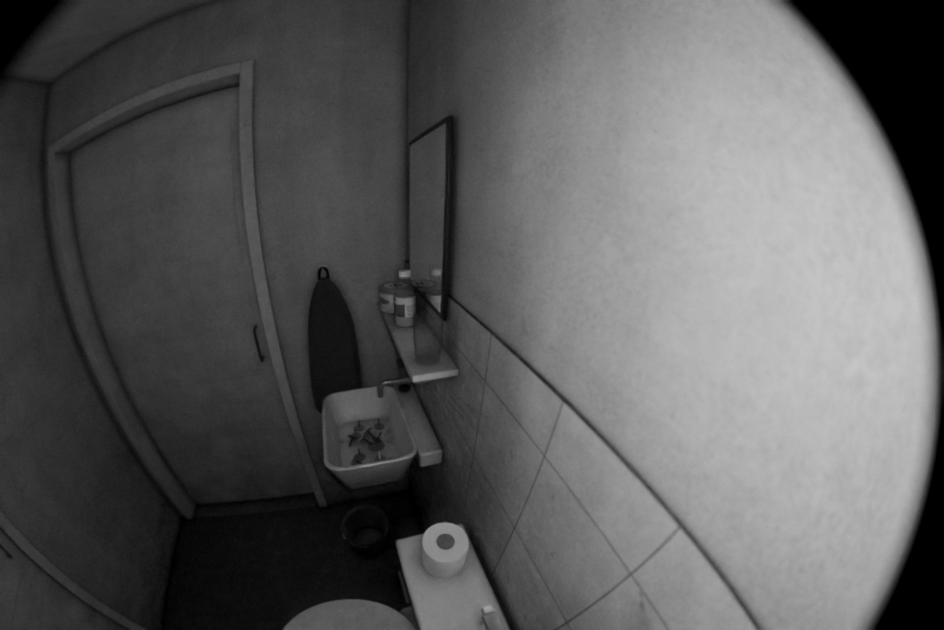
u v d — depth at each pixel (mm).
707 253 153
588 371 311
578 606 319
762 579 97
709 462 169
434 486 1091
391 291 936
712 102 95
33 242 419
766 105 55
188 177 741
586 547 313
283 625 992
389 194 927
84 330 742
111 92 365
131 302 867
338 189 873
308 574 1240
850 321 51
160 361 1030
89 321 774
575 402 338
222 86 596
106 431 902
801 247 77
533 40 229
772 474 112
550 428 381
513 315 450
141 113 515
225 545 1296
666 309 202
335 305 1015
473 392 625
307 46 571
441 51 460
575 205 279
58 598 307
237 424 1300
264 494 1577
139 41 293
